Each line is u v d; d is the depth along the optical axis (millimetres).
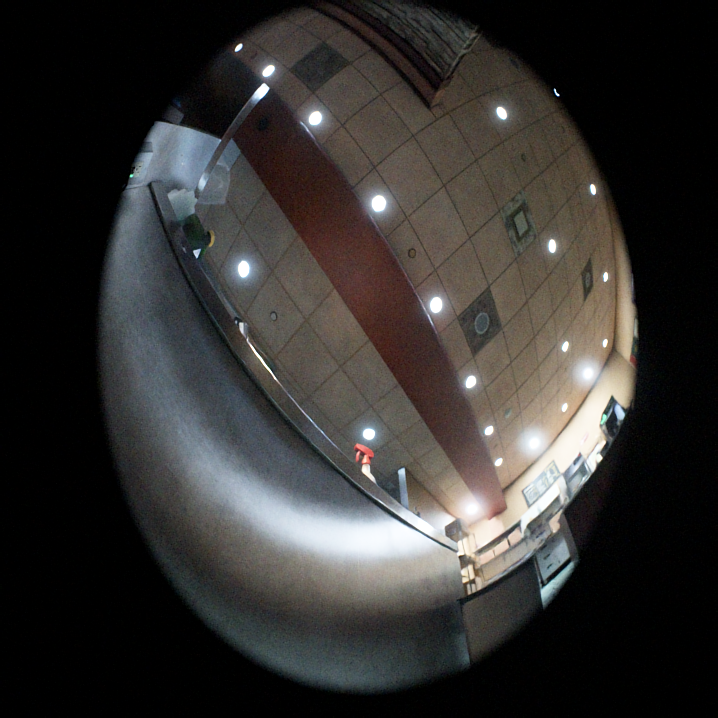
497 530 3212
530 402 2993
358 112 1619
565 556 1195
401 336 1991
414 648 225
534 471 3599
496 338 2543
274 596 166
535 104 1111
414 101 1530
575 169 1324
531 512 2979
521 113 1289
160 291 220
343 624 204
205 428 232
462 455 2637
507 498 3821
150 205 202
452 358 2664
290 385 2503
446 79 1008
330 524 351
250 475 268
